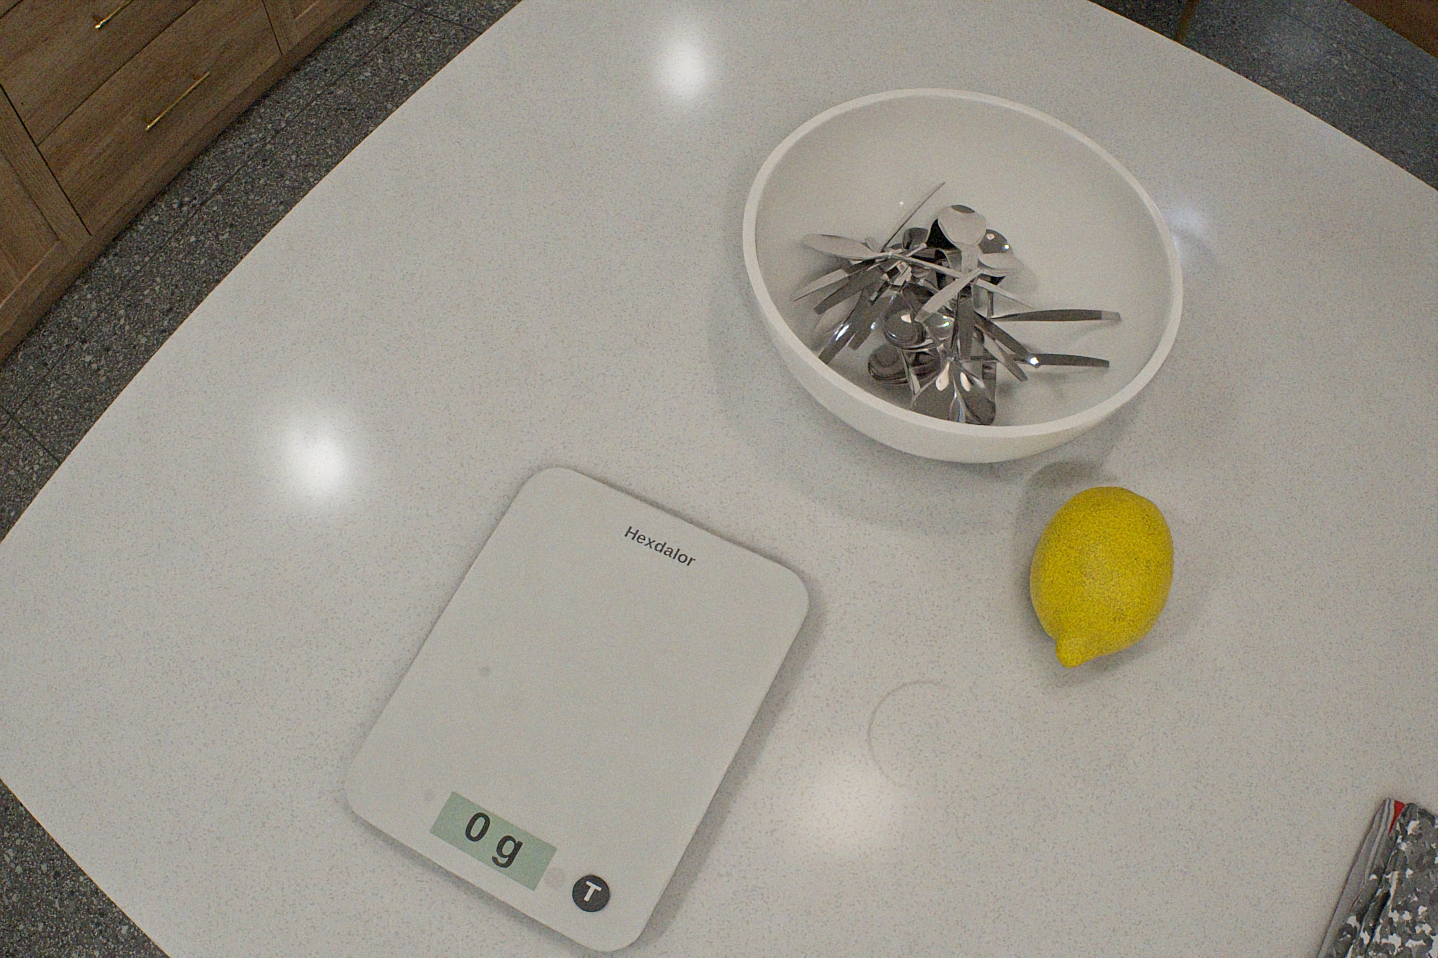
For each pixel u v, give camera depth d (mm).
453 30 2116
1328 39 2186
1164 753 548
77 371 1743
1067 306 640
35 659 565
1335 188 736
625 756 532
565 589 571
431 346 661
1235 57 2124
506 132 743
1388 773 538
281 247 699
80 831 521
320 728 554
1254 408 645
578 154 732
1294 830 526
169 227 1888
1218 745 550
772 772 547
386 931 507
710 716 541
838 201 648
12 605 580
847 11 805
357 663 570
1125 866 522
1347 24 2223
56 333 1783
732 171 725
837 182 642
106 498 614
